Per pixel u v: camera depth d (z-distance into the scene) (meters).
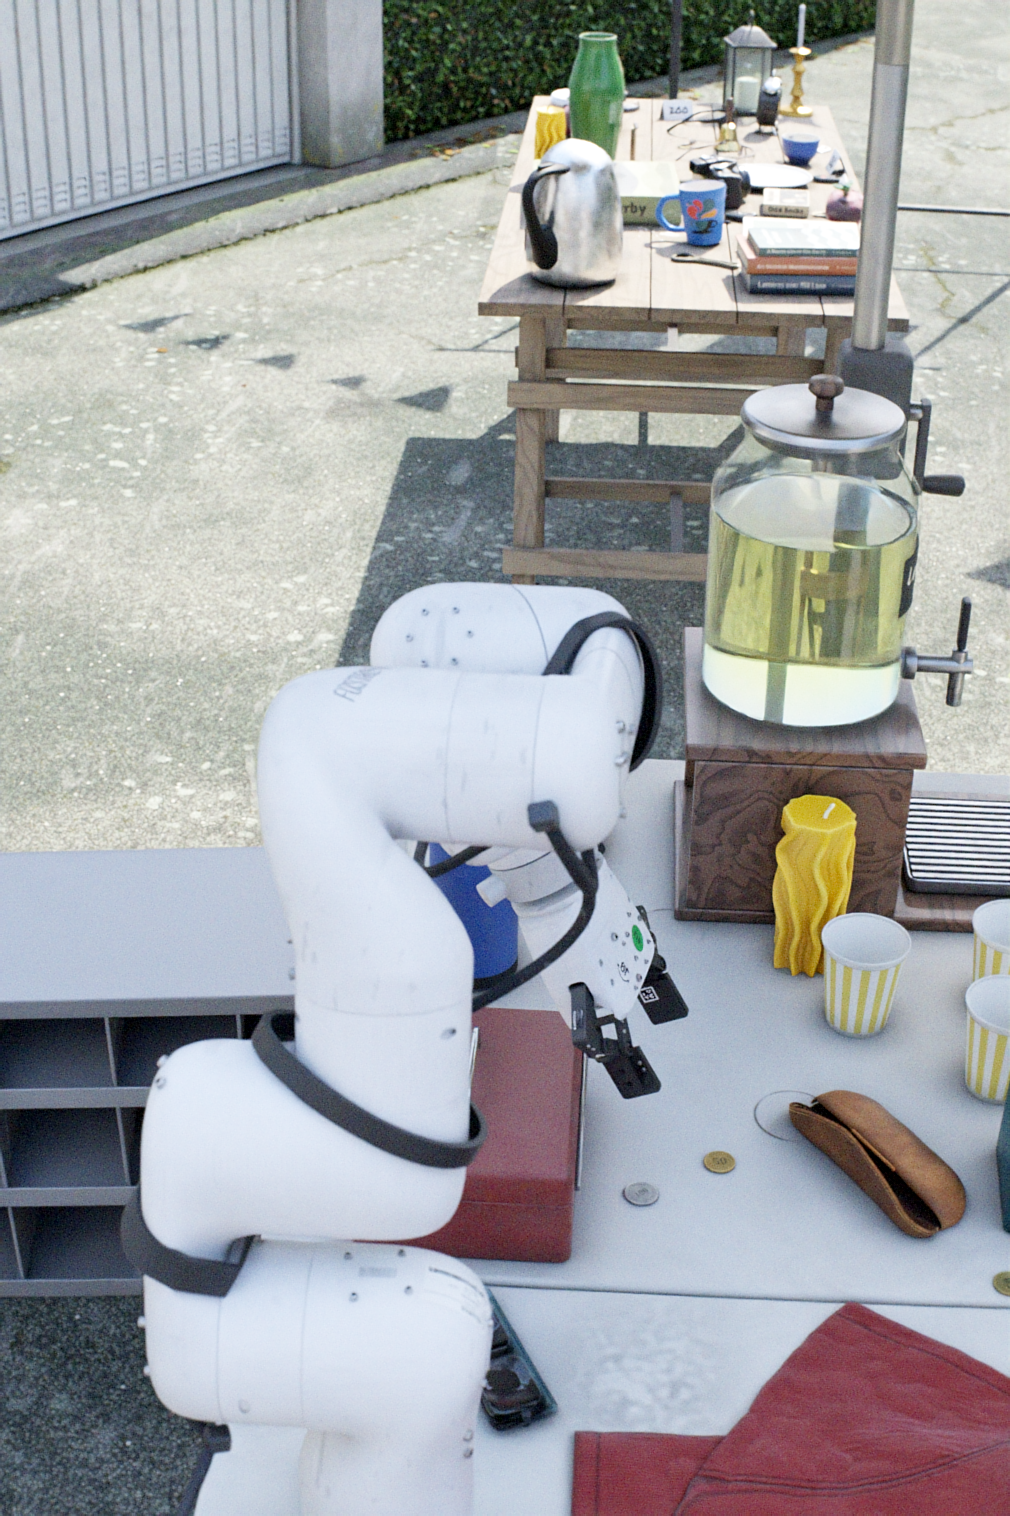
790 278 3.421
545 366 3.873
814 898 1.683
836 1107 1.531
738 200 3.942
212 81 6.883
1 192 6.340
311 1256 0.974
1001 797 1.952
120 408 5.035
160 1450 2.166
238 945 2.230
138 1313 2.349
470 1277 0.978
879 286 2.044
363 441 4.827
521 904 1.417
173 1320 0.939
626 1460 1.251
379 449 4.781
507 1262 1.418
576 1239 1.439
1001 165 7.512
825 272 3.415
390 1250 0.982
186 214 6.727
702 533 4.356
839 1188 1.485
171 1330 0.941
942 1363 1.320
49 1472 2.134
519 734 0.920
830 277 3.421
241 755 3.506
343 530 4.359
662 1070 1.608
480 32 7.733
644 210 3.807
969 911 1.780
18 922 2.265
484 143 7.666
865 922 1.654
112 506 4.476
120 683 3.737
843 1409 1.286
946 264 6.257
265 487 4.573
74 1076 2.265
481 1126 0.961
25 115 6.306
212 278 6.041
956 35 10.165
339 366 5.314
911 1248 1.428
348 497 4.521
